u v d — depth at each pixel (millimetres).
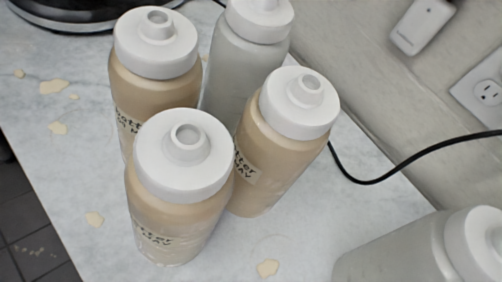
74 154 430
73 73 493
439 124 485
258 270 413
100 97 483
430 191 548
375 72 531
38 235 1177
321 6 555
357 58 545
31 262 1130
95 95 483
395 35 451
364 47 526
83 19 501
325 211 481
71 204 398
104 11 514
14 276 1098
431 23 409
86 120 459
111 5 521
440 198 539
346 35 542
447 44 429
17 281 1093
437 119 484
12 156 1273
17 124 431
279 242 439
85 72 499
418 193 542
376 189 524
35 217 1204
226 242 422
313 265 435
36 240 1168
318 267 435
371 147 568
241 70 583
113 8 521
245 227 438
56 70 488
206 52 584
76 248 375
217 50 594
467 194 499
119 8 526
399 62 493
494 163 449
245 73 582
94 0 517
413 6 418
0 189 1223
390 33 459
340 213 485
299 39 626
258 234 438
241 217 444
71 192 405
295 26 620
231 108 534
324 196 493
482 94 414
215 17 638
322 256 444
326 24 563
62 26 501
